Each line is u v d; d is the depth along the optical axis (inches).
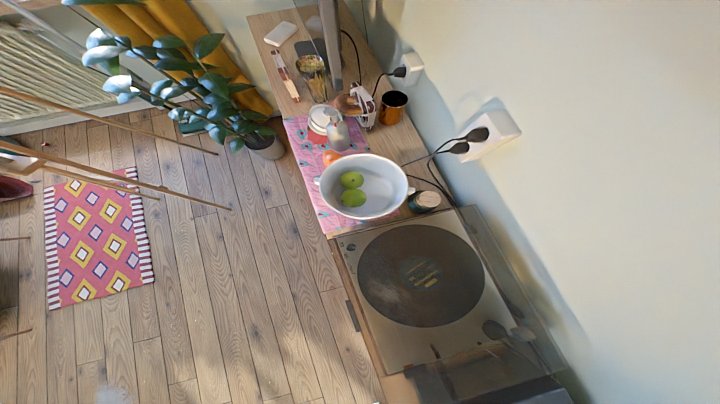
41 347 42.20
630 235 8.55
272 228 48.30
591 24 7.23
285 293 44.66
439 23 13.90
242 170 52.12
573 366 14.67
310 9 15.89
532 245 13.84
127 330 42.94
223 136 32.09
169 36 20.80
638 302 9.23
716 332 7.30
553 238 12.09
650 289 8.63
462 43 12.76
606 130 7.96
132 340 42.49
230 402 39.70
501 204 15.12
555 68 8.73
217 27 31.30
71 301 44.03
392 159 21.45
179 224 48.63
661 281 8.18
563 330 14.21
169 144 54.09
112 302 44.33
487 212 17.08
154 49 26.47
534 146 10.97
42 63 38.44
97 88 46.89
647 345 9.58
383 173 18.39
